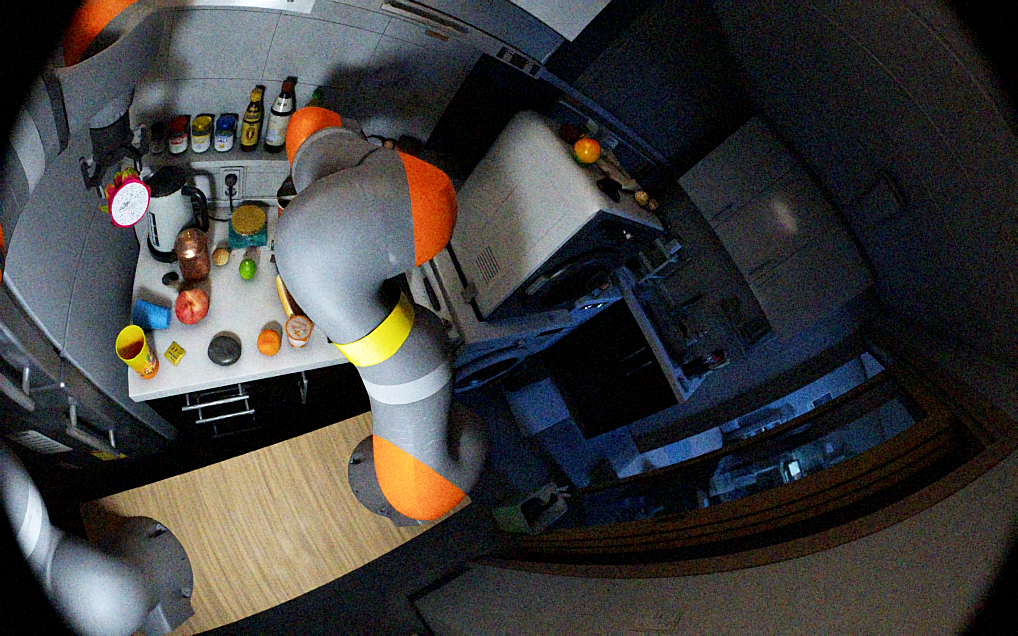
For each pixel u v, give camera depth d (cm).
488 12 47.6
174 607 22.8
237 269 67.2
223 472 52.5
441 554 137.6
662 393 191.3
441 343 41.6
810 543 42.5
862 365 267.1
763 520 74.0
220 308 60.4
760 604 37.5
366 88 75.1
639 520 114.4
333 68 63.3
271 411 91.6
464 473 49.6
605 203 77.7
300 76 59.7
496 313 111.3
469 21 48.3
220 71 42.5
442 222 33.9
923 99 18.1
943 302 46.4
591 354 226.2
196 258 52.4
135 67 9.9
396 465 43.1
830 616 22.3
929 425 36.3
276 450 64.4
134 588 12.5
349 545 63.5
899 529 24.4
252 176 69.0
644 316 197.2
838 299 127.9
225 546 43.7
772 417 360.1
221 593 36.2
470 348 113.2
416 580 123.0
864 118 46.8
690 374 192.0
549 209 85.7
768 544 68.6
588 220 79.1
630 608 60.7
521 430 206.9
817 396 318.4
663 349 192.2
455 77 85.7
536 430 214.0
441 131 105.8
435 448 43.9
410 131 98.8
